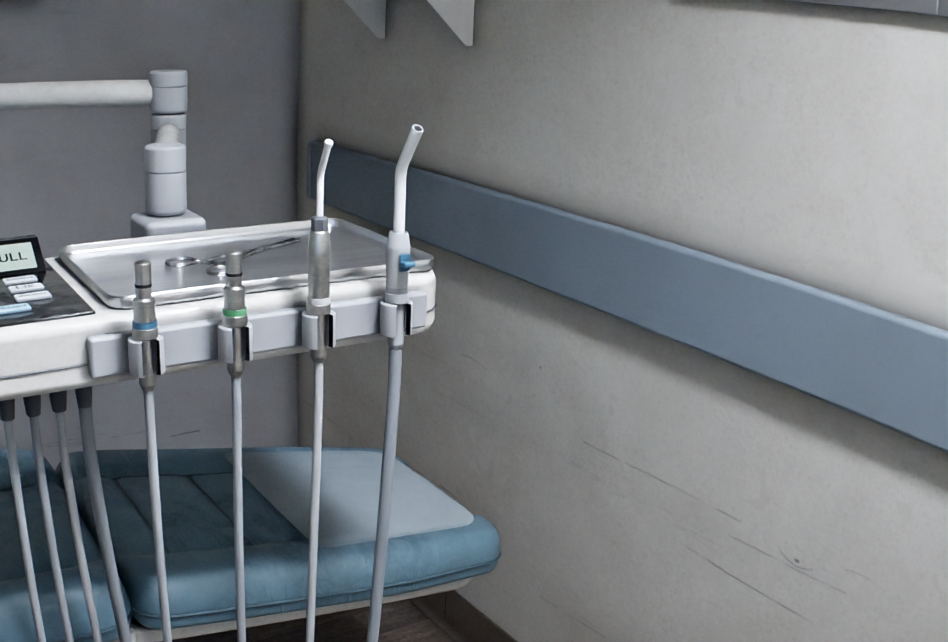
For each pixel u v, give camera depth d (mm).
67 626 1056
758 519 1440
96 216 2288
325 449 1747
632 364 1624
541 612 1925
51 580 1136
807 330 1292
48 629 1110
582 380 1734
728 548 1497
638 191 1557
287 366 2683
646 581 1662
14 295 980
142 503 1418
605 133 1599
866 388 1224
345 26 2241
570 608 1847
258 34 2378
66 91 1516
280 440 2734
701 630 1565
